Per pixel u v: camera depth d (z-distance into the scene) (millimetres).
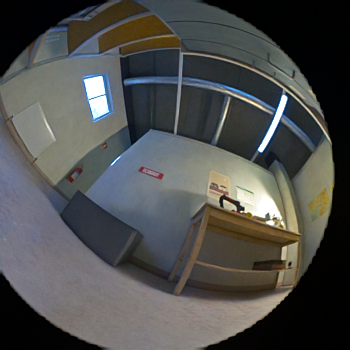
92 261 407
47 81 696
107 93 2180
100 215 745
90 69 1272
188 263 542
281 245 560
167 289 465
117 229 680
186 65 1606
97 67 1369
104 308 114
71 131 1722
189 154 1997
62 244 334
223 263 759
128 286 336
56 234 369
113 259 537
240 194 1350
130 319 102
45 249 190
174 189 1475
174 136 2460
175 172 1687
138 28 286
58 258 212
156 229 1116
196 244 627
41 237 226
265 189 1359
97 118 2325
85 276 232
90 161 2555
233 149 2651
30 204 332
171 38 470
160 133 2574
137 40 395
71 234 557
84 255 411
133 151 2075
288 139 1226
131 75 2315
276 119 953
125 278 423
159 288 449
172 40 490
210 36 82
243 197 1308
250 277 510
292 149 1245
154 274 772
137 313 142
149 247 978
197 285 641
